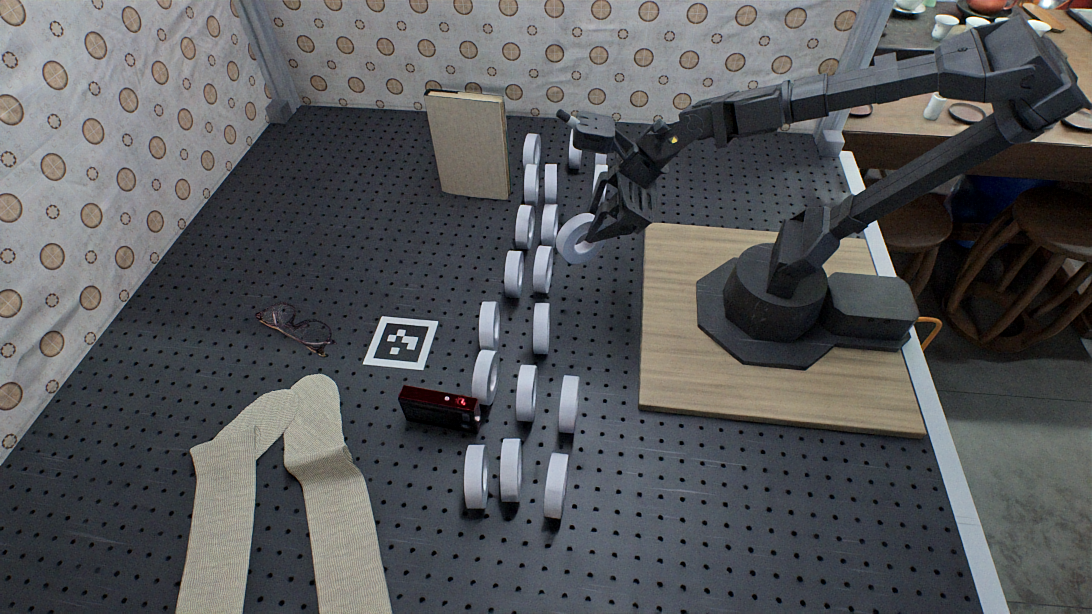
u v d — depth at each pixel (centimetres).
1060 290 175.1
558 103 120.2
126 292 90.8
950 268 203.4
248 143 117.9
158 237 96.4
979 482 152.0
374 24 112.5
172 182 98.3
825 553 63.9
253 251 98.1
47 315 77.7
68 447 74.4
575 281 91.8
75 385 80.8
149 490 70.4
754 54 106.8
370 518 67.4
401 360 82.5
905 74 54.3
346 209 104.7
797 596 61.1
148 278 94.5
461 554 64.8
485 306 79.4
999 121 51.9
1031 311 184.0
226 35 108.0
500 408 77.1
